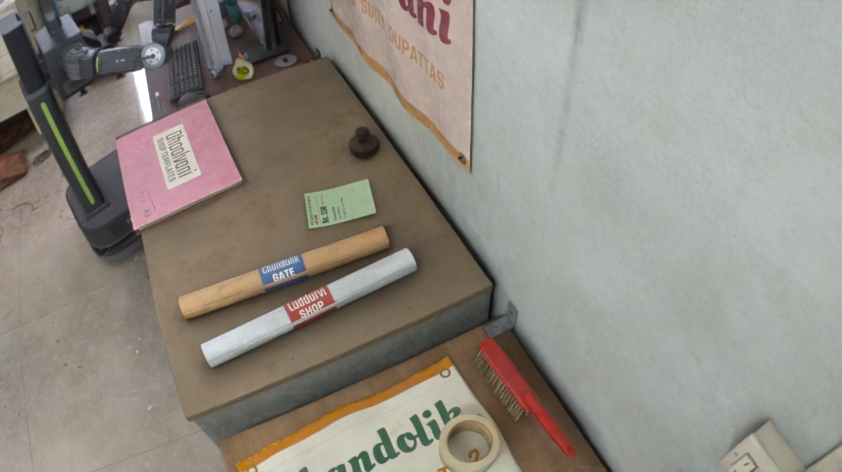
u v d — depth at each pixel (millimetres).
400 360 1172
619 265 733
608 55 595
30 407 1818
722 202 515
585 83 656
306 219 1250
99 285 2207
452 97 1001
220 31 1771
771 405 523
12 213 2518
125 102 3066
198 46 1979
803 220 421
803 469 484
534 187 874
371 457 987
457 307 1130
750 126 445
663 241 628
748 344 538
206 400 976
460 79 950
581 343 912
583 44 628
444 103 1038
